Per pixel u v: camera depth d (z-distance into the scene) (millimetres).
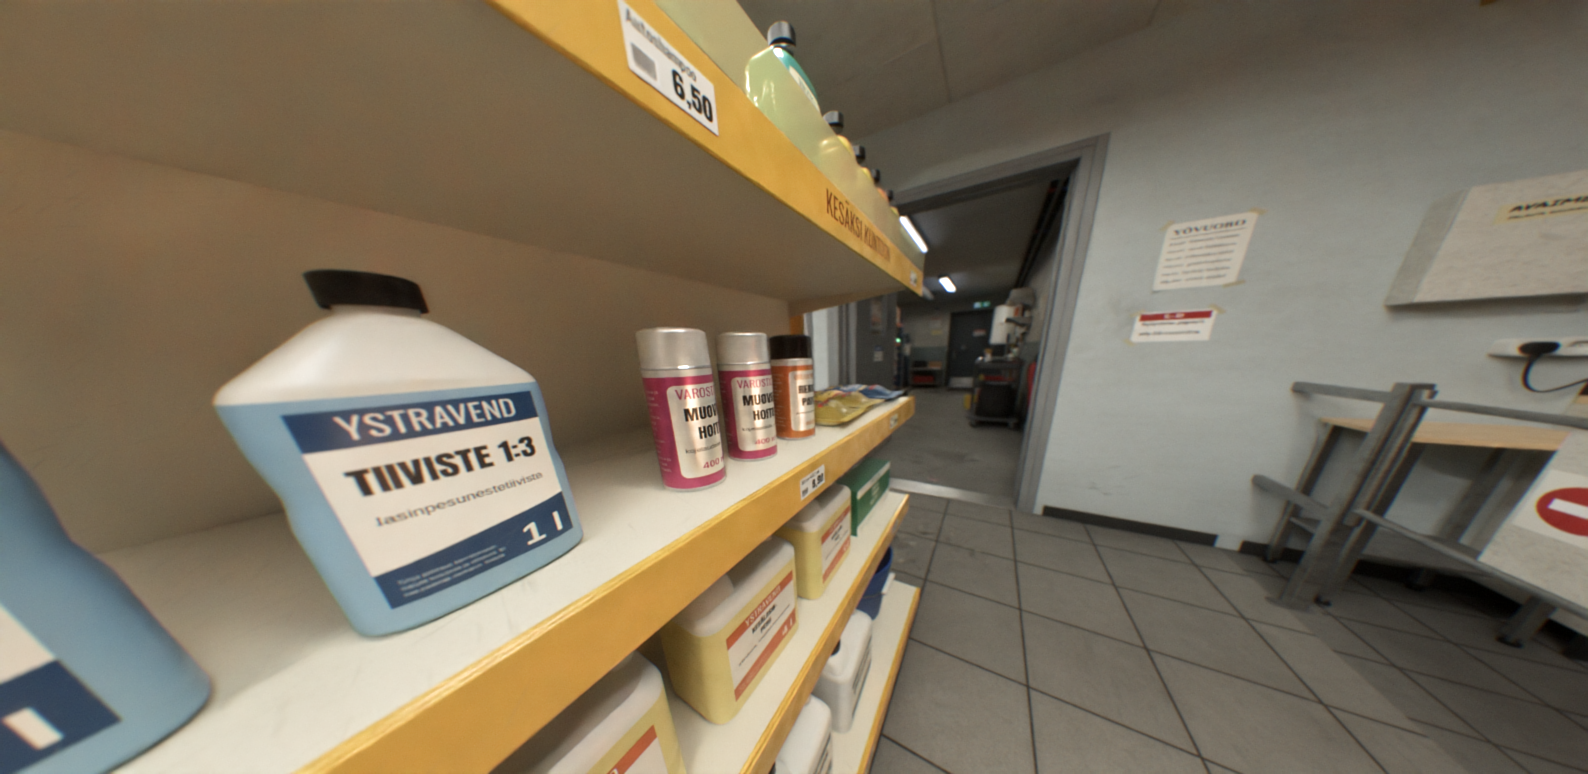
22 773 95
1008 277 4920
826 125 506
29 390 219
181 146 225
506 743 146
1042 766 680
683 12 241
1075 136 1243
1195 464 1338
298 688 134
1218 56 1037
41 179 215
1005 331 5542
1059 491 1615
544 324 463
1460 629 958
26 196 212
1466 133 879
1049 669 883
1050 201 2206
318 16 145
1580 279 820
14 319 213
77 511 234
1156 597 1117
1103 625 1014
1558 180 800
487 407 172
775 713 393
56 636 99
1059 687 836
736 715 395
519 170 267
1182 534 1416
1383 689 804
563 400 495
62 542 105
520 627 160
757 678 420
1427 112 897
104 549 243
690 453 301
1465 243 881
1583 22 775
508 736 146
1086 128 1223
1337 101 958
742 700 396
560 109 204
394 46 160
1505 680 815
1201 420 1292
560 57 169
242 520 288
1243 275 1137
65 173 220
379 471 143
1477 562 685
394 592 152
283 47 159
